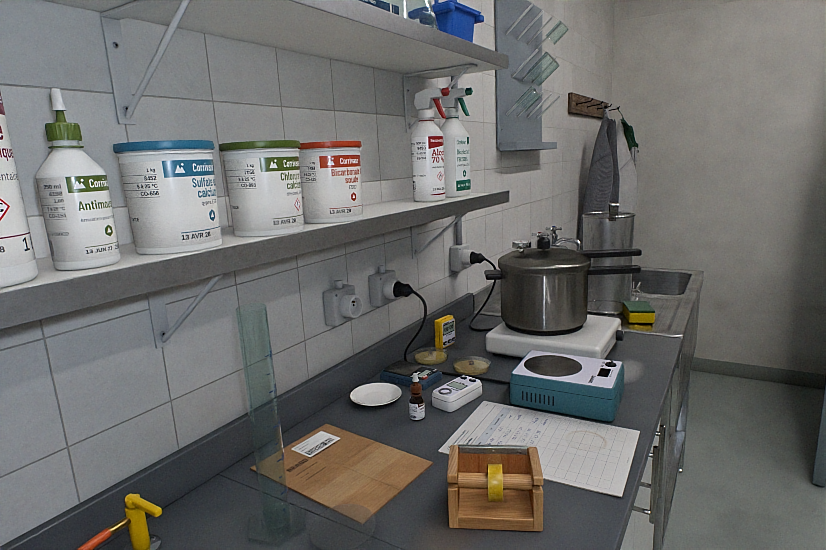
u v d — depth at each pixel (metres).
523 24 1.895
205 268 0.584
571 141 2.576
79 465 0.701
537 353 1.144
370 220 0.840
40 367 0.652
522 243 1.299
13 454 0.635
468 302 1.656
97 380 0.713
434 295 1.505
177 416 0.822
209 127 0.832
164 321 0.783
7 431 0.627
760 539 1.892
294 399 1.016
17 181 0.481
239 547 0.703
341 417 1.048
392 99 1.254
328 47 0.947
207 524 0.752
